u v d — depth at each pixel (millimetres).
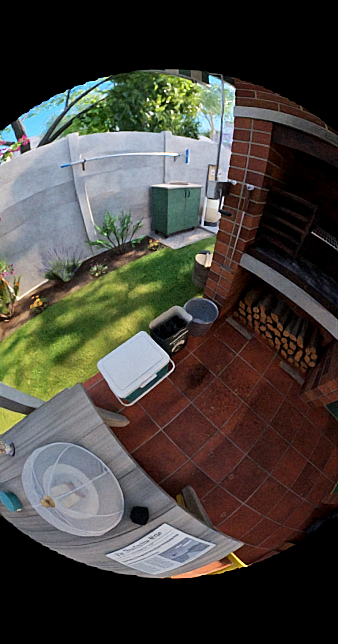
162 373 1101
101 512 231
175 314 1276
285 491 607
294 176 649
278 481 685
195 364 1312
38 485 180
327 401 827
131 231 2521
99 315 1603
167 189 1911
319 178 506
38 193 1151
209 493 709
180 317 1289
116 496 275
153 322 1145
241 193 674
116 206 2022
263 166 476
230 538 164
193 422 1038
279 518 432
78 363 1283
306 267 887
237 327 1463
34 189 1076
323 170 431
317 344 1096
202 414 1074
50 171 1048
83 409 427
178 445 939
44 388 1116
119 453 358
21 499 165
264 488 672
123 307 1669
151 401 1129
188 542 169
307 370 1236
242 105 227
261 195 618
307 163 490
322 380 872
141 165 1728
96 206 1822
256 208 674
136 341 1057
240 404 1106
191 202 2347
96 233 2122
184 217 2504
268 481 704
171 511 253
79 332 1462
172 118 2242
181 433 991
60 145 851
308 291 685
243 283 1366
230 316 1619
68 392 454
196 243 2561
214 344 1425
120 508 250
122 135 1184
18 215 1145
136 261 2189
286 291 816
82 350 1360
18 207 1078
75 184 1374
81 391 461
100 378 1217
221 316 1523
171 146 1682
